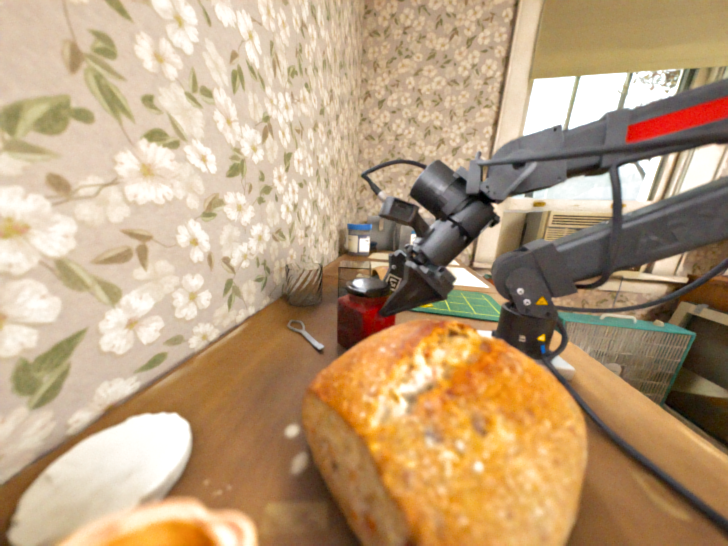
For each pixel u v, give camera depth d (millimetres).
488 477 103
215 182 358
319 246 865
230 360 296
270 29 462
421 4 1215
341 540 136
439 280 243
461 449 111
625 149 151
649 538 142
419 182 310
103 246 228
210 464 174
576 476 123
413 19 1238
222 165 369
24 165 176
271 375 271
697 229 207
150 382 284
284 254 599
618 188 214
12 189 172
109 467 156
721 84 186
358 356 177
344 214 1216
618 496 163
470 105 1278
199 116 321
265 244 508
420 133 1361
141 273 264
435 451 112
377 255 1114
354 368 165
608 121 218
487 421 119
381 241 1293
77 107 202
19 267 178
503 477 104
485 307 495
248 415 217
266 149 482
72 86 198
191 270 329
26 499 138
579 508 155
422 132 1358
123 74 232
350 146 1222
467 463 107
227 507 149
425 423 121
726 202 196
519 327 290
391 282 369
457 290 605
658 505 159
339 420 141
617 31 1065
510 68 1182
